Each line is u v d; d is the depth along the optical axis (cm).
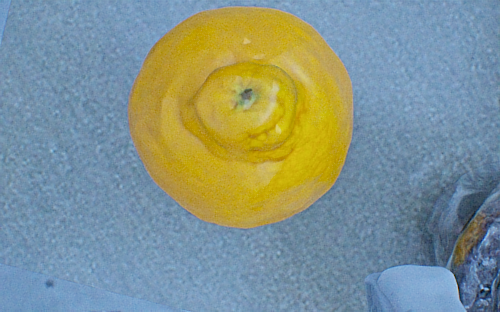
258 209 32.6
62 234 38.1
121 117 37.8
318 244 37.9
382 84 37.5
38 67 37.8
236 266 38.0
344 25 37.4
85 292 38.3
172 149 31.7
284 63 31.3
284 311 38.1
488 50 37.3
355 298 38.0
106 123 37.9
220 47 31.5
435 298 15.3
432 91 37.4
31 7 37.7
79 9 37.6
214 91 29.9
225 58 31.3
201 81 31.0
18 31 37.8
